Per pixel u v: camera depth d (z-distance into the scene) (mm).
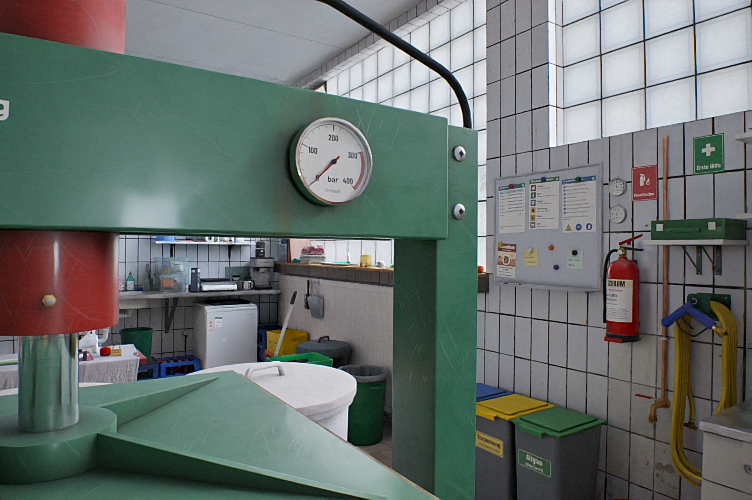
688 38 2359
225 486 422
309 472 453
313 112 545
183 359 5244
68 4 428
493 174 3247
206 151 481
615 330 2353
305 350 4140
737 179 2072
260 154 512
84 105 423
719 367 2119
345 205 567
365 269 4215
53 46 410
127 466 446
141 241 5327
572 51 2906
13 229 411
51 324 420
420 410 694
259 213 511
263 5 3968
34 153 403
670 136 2310
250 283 5454
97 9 447
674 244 2037
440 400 676
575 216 2722
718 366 2122
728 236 1936
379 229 592
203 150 480
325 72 5223
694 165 2217
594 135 2784
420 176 626
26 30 414
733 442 1654
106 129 433
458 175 695
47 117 408
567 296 2774
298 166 511
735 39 2186
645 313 2401
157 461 440
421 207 627
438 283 674
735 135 1890
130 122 444
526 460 2397
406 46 702
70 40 429
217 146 487
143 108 450
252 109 507
